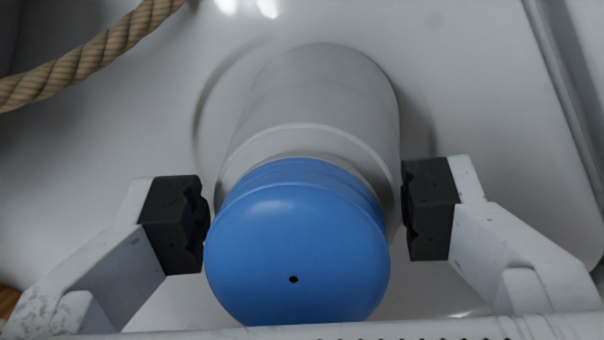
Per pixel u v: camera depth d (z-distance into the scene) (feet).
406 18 0.596
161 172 0.698
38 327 0.272
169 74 0.643
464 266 0.335
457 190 0.327
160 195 0.353
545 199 0.675
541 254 0.274
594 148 0.741
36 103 0.672
